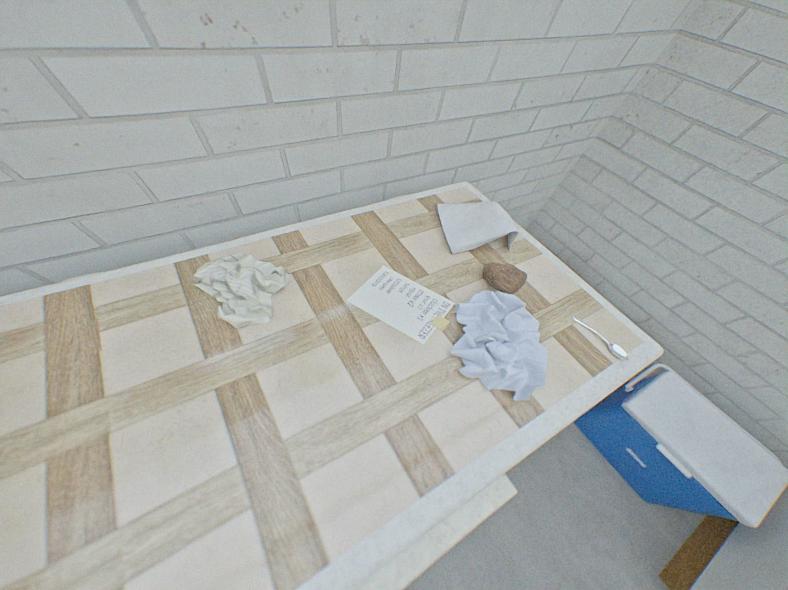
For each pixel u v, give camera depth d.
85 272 0.555
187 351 0.415
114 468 0.333
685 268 0.991
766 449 0.998
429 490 0.353
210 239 0.625
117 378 0.386
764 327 0.899
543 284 0.567
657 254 1.041
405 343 0.462
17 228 0.449
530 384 0.438
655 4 0.679
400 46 0.486
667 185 0.936
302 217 0.700
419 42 0.496
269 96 0.456
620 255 1.147
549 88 0.733
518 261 0.595
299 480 0.344
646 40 0.761
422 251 0.580
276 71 0.434
